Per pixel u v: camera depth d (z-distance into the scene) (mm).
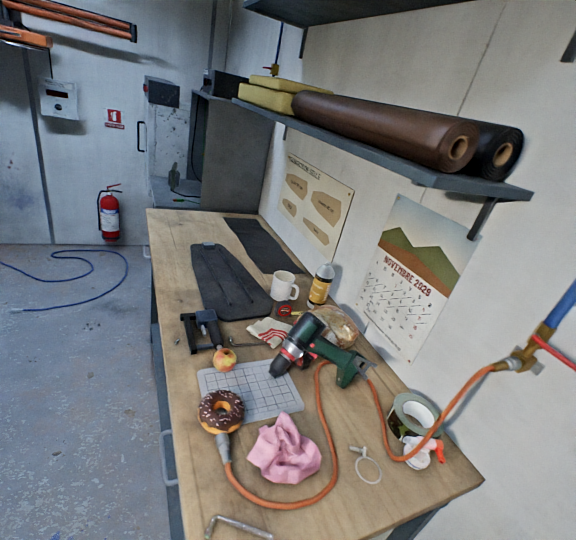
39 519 1210
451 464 752
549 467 626
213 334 919
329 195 1283
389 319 1002
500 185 606
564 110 592
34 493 1275
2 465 1334
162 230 1497
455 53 786
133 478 1392
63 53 2234
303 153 1480
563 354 602
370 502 640
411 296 921
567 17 585
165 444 1386
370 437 769
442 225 825
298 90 1124
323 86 1318
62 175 2606
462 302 784
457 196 790
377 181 1043
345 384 843
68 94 2288
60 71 2277
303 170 1470
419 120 598
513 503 687
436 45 834
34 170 2519
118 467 1417
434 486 697
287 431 711
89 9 2170
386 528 616
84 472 1373
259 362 901
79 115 2446
